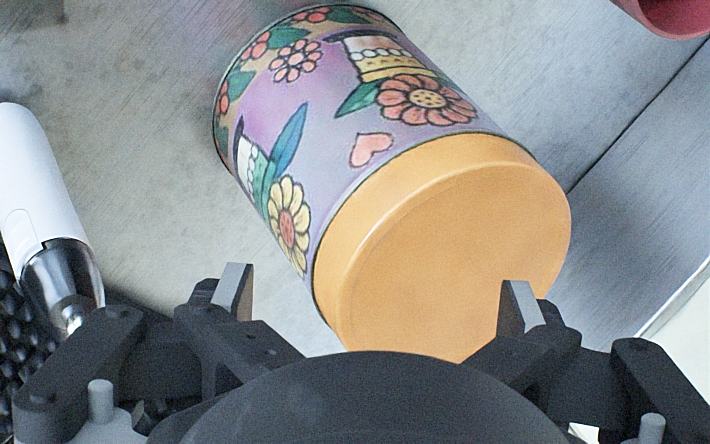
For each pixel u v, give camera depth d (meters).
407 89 0.425
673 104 0.597
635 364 0.236
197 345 0.238
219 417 0.164
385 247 0.391
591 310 0.583
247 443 0.147
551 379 0.235
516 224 0.414
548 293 0.605
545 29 0.543
